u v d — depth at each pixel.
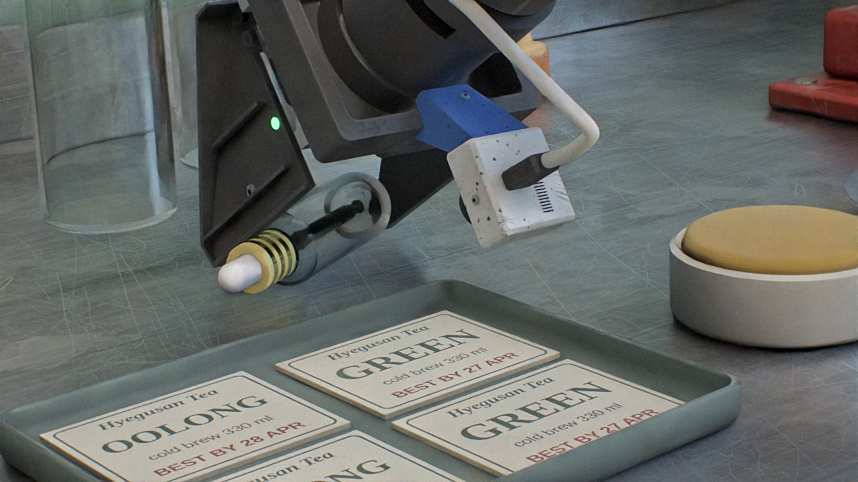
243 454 0.519
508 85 0.671
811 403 0.554
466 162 0.606
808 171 0.814
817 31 1.132
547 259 0.704
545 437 0.523
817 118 0.910
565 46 1.117
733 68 1.035
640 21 1.190
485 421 0.536
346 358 0.591
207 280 0.695
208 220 0.679
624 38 1.135
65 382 0.597
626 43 1.119
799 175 0.808
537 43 0.966
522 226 0.603
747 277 0.593
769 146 0.860
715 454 0.521
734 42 1.109
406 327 0.618
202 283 0.692
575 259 0.703
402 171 0.724
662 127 0.905
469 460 0.511
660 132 0.895
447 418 0.539
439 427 0.533
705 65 1.046
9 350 0.628
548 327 0.603
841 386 0.567
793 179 0.802
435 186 0.710
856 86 0.914
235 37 0.648
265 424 0.540
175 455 0.521
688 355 0.598
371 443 0.523
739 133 0.887
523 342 0.599
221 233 0.677
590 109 0.949
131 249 0.739
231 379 0.577
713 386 0.548
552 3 0.602
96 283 0.697
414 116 0.627
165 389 0.571
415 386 0.565
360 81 0.629
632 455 0.509
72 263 0.723
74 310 0.667
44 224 0.779
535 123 0.924
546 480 0.488
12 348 0.630
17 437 0.520
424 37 0.606
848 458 0.515
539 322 0.606
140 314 0.660
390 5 0.607
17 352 0.626
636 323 0.630
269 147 0.644
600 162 0.843
